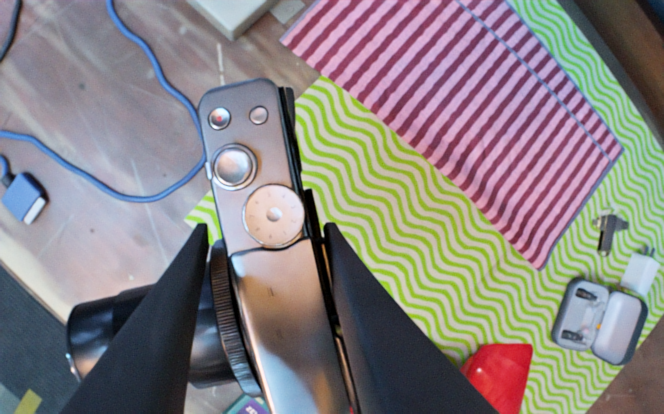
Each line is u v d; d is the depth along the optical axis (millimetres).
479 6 472
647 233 590
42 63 365
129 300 150
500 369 550
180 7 395
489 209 501
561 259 555
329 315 140
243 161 127
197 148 427
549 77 509
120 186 412
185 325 102
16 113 366
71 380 1101
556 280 558
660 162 577
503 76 493
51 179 390
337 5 434
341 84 445
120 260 424
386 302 114
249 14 379
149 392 75
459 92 483
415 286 510
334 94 452
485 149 502
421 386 87
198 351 145
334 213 473
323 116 453
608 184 557
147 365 82
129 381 77
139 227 424
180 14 397
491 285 535
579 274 567
